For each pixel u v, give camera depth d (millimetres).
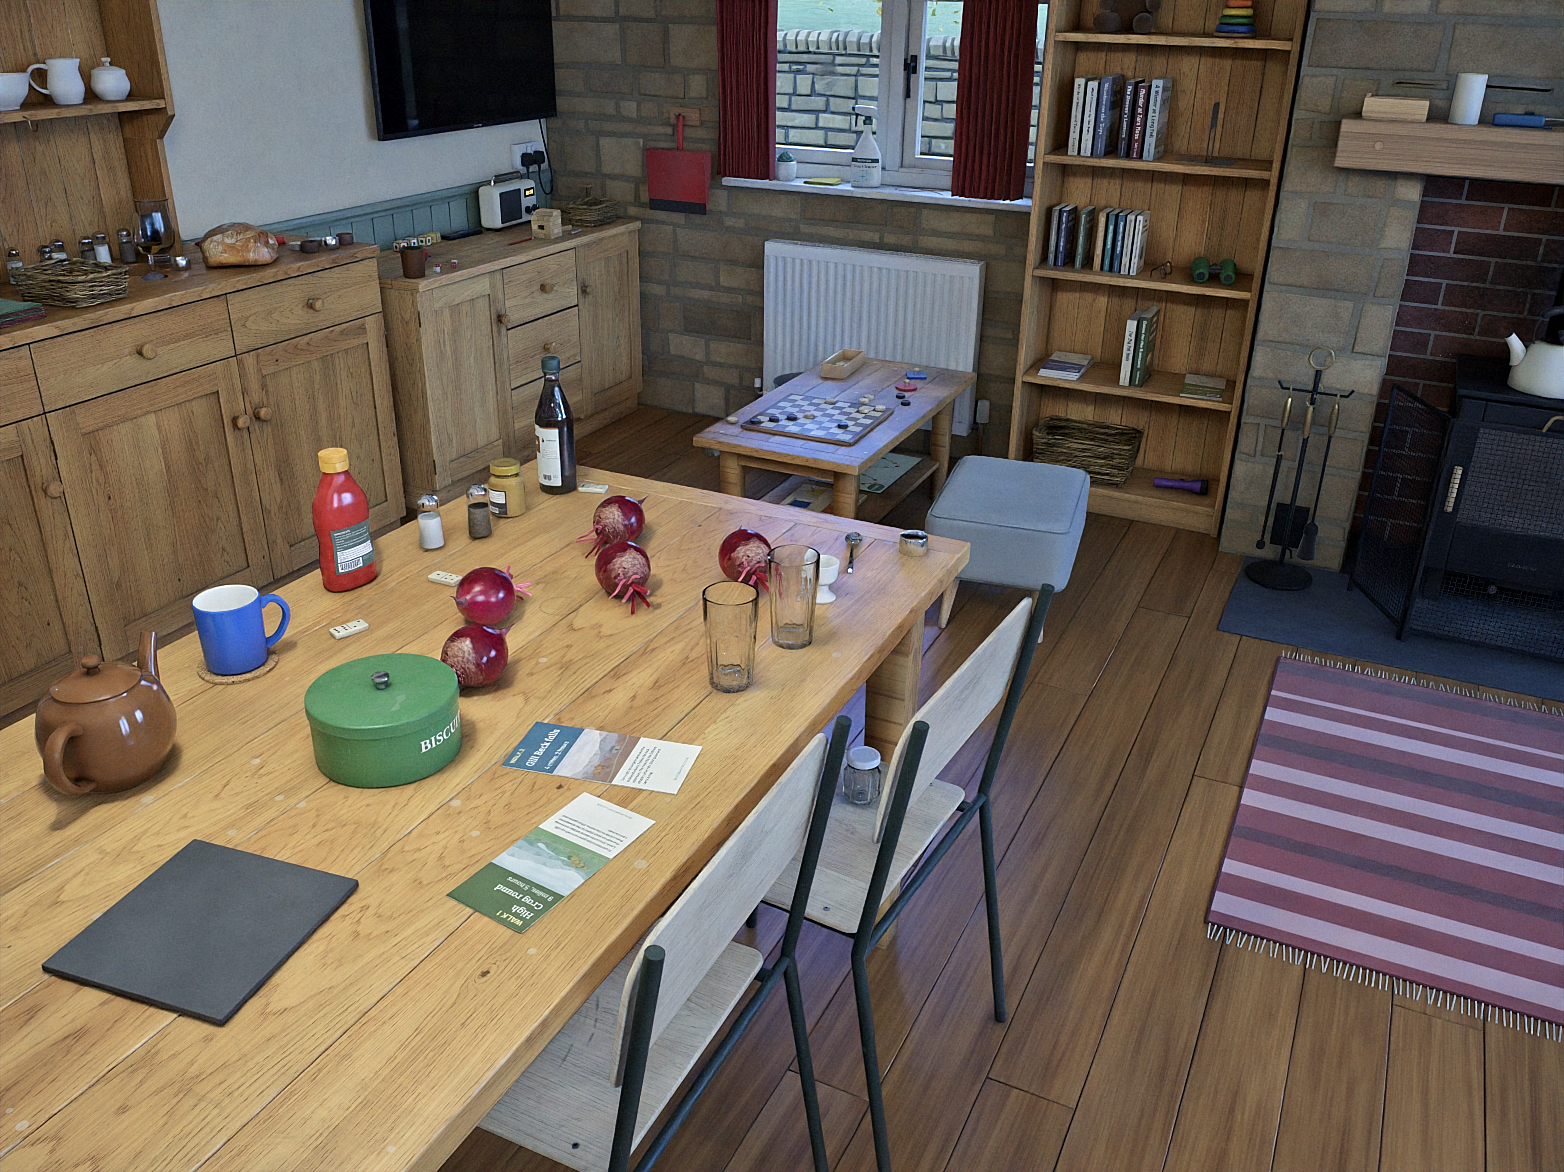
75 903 1226
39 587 2827
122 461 2956
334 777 1414
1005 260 4285
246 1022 1090
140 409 2962
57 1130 983
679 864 1297
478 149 4560
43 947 1169
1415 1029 2122
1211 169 3622
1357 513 4009
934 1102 1975
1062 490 3389
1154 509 4094
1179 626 3463
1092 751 2891
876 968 2243
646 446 4724
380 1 3908
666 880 1274
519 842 1323
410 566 1939
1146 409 4244
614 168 4814
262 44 3634
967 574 3287
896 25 4279
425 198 4334
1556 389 3250
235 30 3543
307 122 3839
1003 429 4518
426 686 1450
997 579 3267
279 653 1686
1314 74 3325
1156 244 4030
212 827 1340
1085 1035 2104
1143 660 3285
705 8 4415
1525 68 3112
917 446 4691
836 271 4460
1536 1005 2167
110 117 3214
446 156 4418
